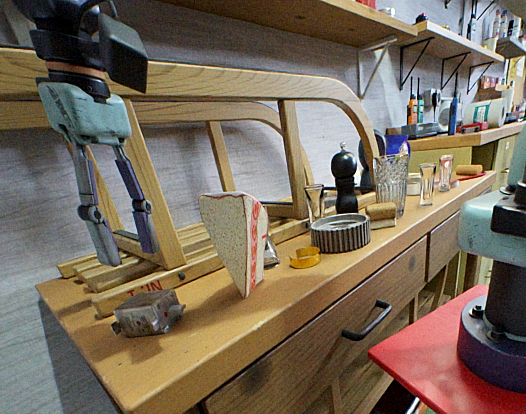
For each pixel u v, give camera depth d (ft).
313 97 1.809
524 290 1.102
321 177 3.521
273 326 1.102
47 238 1.767
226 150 2.343
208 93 1.333
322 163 3.483
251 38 2.483
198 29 2.157
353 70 3.556
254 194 2.838
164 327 1.060
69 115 0.735
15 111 1.458
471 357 1.291
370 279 1.623
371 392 2.790
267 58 2.638
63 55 0.704
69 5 0.683
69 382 2.006
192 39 2.141
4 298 1.680
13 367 1.772
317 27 2.732
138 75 0.669
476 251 0.977
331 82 1.895
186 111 2.050
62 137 1.637
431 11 4.685
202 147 2.361
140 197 0.967
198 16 2.139
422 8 4.460
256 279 1.288
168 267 1.374
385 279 1.768
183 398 0.872
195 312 1.176
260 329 1.053
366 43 3.400
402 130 4.375
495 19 6.531
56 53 0.699
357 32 3.004
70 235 1.846
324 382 1.479
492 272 1.237
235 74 1.408
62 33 0.692
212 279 1.471
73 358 1.995
